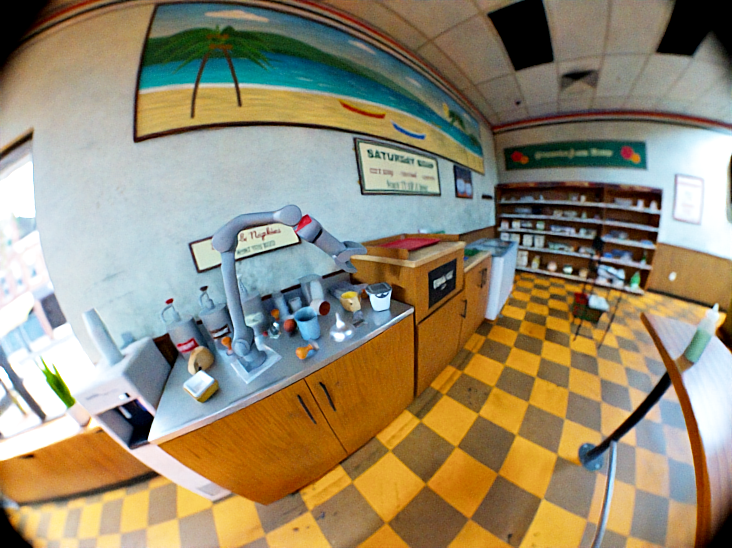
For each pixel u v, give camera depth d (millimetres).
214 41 326
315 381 588
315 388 593
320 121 878
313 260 1096
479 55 1031
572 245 2442
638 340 822
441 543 357
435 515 496
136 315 502
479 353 1549
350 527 485
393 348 833
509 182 3068
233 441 410
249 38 423
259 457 476
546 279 2706
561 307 1834
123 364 322
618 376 703
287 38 537
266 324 812
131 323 484
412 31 846
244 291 747
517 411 912
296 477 608
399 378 937
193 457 315
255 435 461
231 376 522
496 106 2032
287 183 887
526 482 490
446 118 1662
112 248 386
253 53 486
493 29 625
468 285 1302
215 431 371
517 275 3116
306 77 722
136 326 503
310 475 665
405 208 1512
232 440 408
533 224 2982
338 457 771
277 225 899
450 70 1381
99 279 354
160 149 431
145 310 533
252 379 508
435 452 833
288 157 847
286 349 664
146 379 397
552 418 752
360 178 1153
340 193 1107
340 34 695
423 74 1292
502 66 1105
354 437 813
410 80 1205
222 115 553
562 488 360
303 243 1032
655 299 1086
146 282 526
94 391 196
